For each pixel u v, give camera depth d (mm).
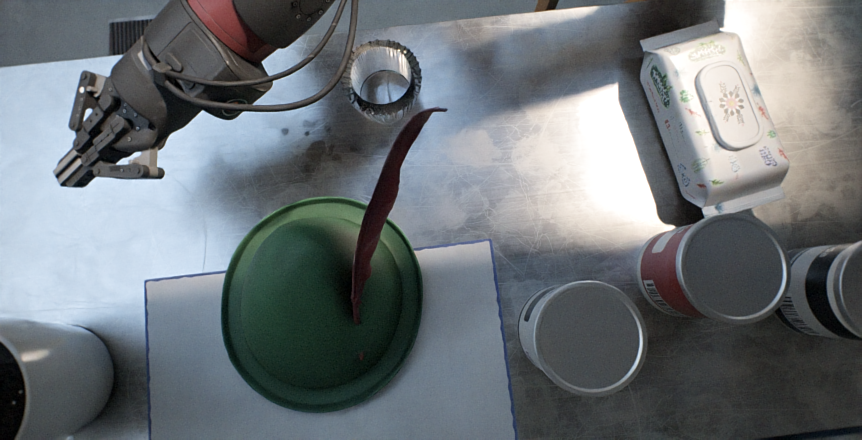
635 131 615
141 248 590
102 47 1536
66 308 579
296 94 619
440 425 563
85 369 510
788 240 597
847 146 614
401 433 562
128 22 1544
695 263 479
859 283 477
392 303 547
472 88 621
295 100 617
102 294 582
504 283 587
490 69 625
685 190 588
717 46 562
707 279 477
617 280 589
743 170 542
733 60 560
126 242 591
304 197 600
